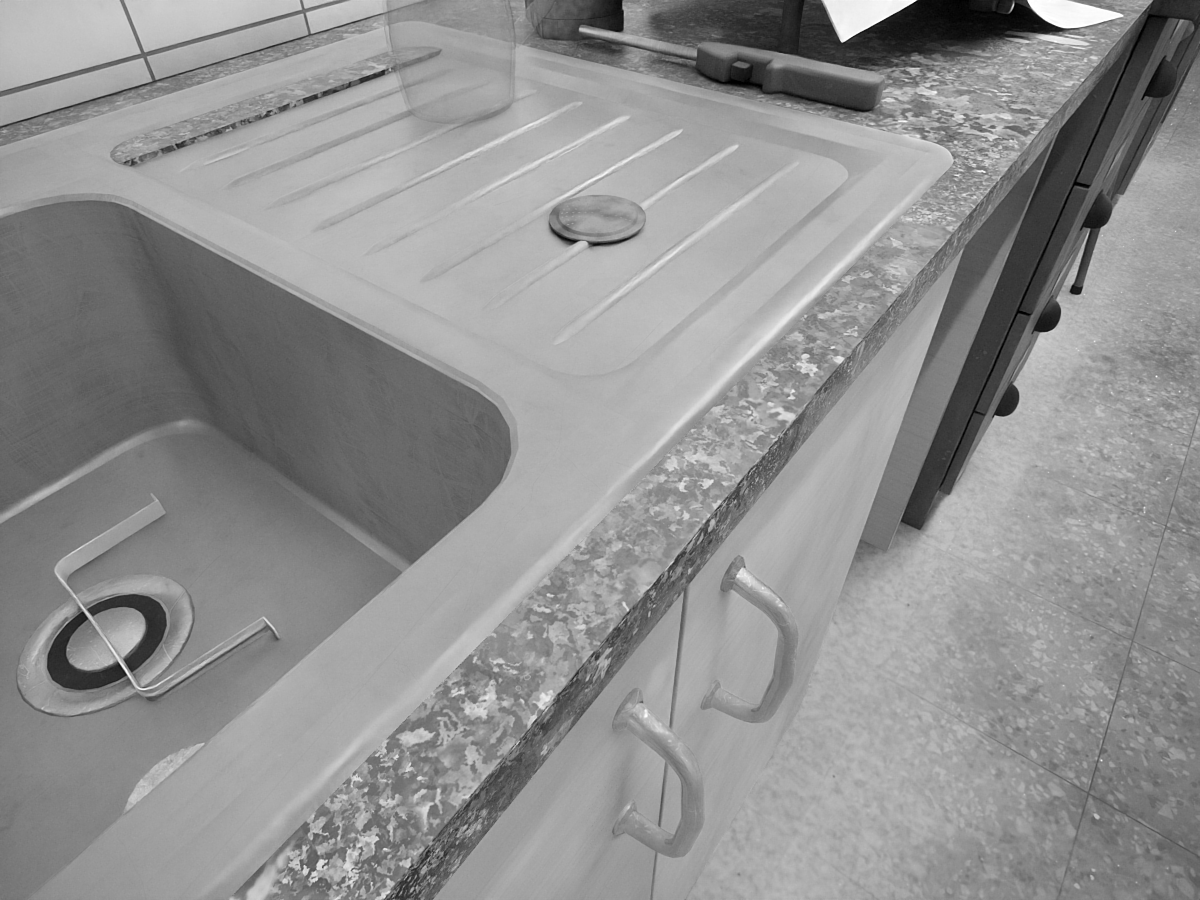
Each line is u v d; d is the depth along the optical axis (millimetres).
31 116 547
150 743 385
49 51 540
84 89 566
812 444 420
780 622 380
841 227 412
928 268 396
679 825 369
